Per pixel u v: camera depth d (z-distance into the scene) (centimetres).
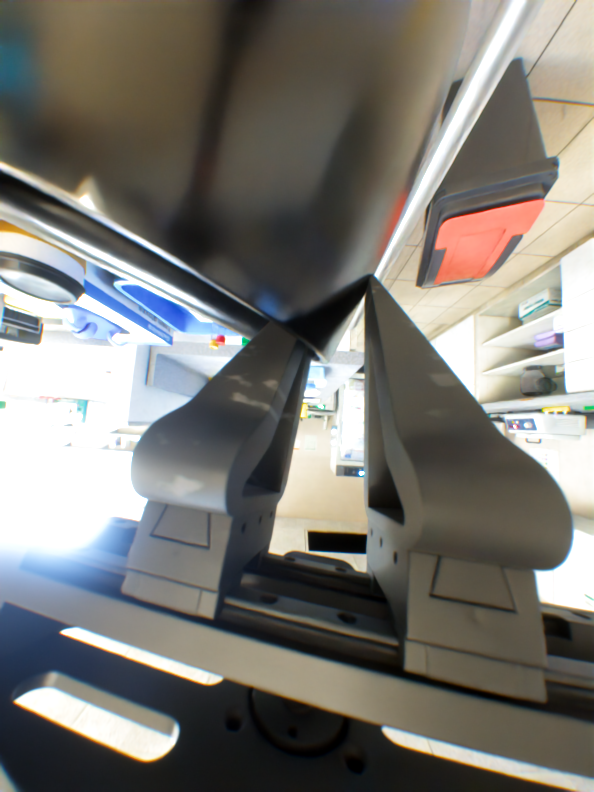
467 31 55.7
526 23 11.1
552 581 130.7
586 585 114.6
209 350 64.5
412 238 121.5
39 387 333.5
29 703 112.7
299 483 383.8
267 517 6.5
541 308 137.9
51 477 383.4
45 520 311.8
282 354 5.6
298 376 7.5
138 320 38.6
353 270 5.5
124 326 39.2
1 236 18.4
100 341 61.5
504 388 167.2
